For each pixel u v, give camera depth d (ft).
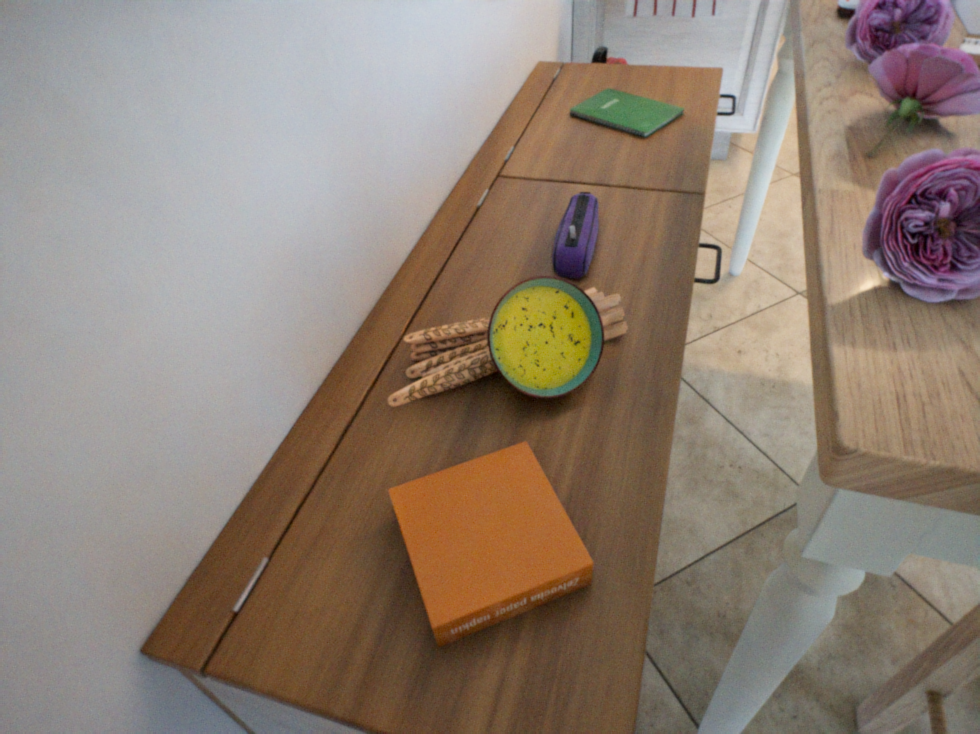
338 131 2.665
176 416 2.030
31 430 1.567
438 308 3.183
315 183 2.564
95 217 1.637
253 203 2.218
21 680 1.664
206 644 2.037
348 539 2.272
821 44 2.716
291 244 2.473
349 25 2.617
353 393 2.795
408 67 3.189
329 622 2.059
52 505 1.658
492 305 3.171
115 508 1.858
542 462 2.456
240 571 2.212
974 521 1.436
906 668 2.682
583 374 2.652
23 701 1.681
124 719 2.044
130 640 2.007
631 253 3.407
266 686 1.931
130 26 1.648
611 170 4.073
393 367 2.897
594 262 3.372
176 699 2.273
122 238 1.725
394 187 3.257
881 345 1.416
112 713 1.989
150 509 1.991
